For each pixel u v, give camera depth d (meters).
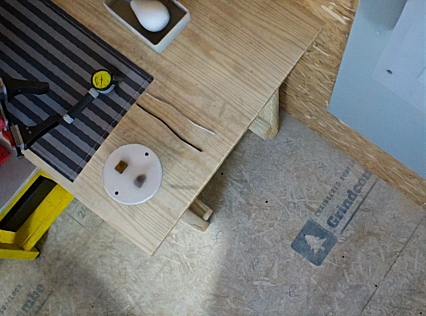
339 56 1.253
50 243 1.844
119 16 1.082
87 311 1.800
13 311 1.786
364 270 1.874
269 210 1.905
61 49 1.102
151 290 1.826
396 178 1.819
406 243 1.908
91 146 1.061
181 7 1.103
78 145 1.059
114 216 1.034
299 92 1.681
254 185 1.922
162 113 1.083
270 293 1.843
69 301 1.804
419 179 1.669
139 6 1.078
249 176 1.928
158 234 1.030
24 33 1.107
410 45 0.745
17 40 1.102
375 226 1.909
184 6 1.093
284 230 1.892
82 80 1.089
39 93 1.030
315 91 1.576
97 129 1.068
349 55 1.164
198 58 1.111
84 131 1.066
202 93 1.095
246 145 1.953
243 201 1.908
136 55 1.107
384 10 0.916
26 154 1.052
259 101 1.097
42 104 1.074
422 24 0.680
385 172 1.841
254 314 1.825
